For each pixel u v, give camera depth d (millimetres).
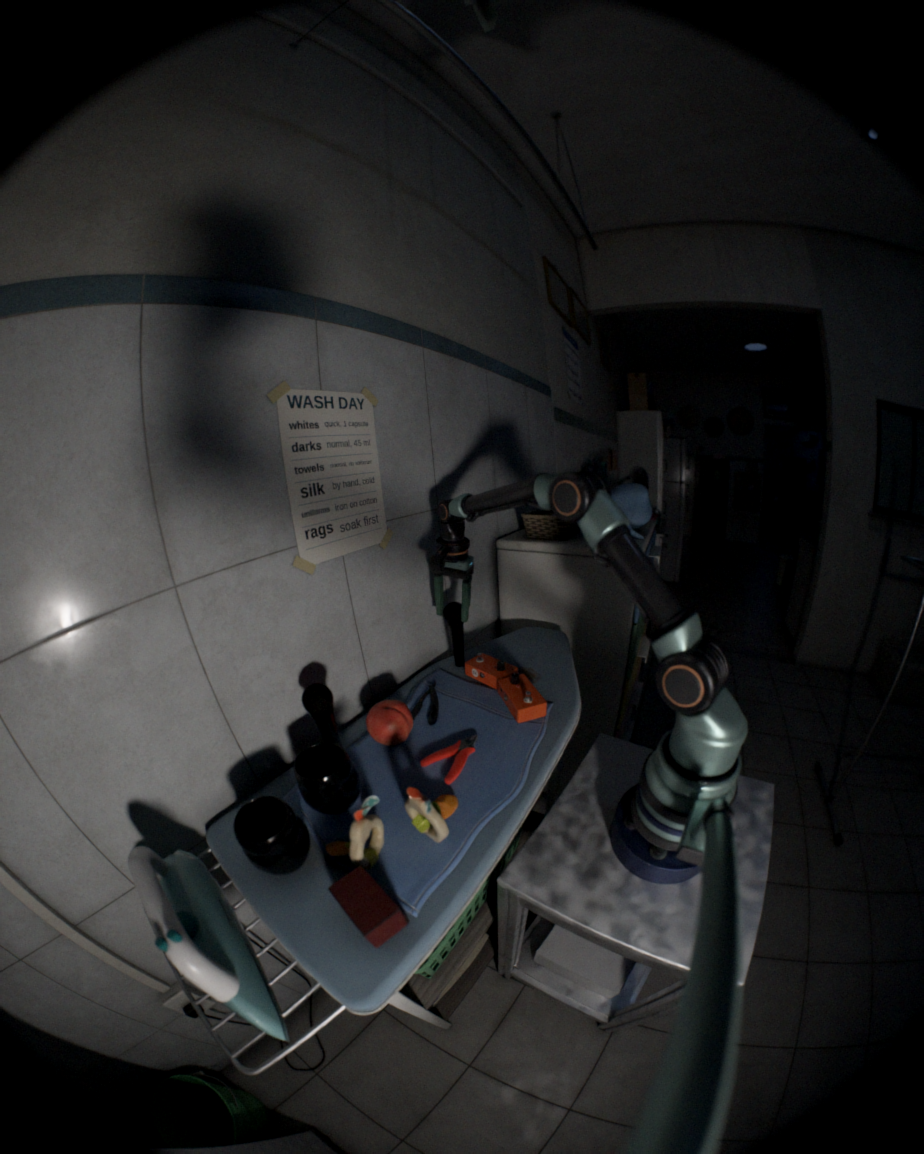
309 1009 545
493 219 830
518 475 1176
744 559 4224
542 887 386
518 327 1071
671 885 341
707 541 5279
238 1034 363
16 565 197
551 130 668
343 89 234
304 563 555
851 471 1241
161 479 342
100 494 277
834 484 1346
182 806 390
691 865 327
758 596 2964
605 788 536
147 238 199
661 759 362
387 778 522
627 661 969
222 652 451
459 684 762
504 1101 300
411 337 658
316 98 217
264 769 521
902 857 431
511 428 1094
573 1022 499
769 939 515
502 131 705
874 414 1001
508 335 1018
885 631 1308
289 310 421
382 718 562
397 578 754
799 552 2032
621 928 304
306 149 291
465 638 1023
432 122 464
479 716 656
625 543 376
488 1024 530
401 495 726
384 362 614
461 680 777
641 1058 340
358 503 632
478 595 1052
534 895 376
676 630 332
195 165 177
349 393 564
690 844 268
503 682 694
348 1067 387
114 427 271
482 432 951
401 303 618
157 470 334
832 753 1070
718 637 2348
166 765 375
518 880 402
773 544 5002
